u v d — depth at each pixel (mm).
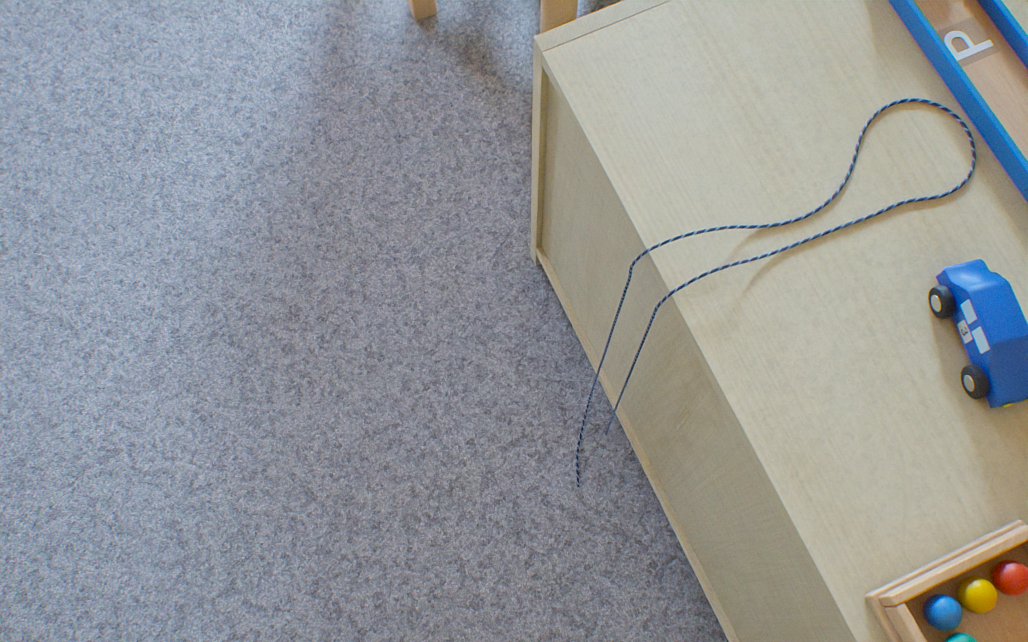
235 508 1220
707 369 746
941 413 725
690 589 1183
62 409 1262
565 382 1265
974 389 713
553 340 1283
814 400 729
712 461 880
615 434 1243
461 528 1209
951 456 715
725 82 813
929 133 796
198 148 1376
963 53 812
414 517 1214
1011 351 698
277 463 1237
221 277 1316
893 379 733
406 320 1294
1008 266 760
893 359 738
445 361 1276
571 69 819
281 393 1265
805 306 752
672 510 1146
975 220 772
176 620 1180
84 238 1336
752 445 720
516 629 1172
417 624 1175
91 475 1235
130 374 1276
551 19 1047
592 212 921
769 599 891
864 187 782
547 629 1171
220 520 1216
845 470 713
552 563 1195
